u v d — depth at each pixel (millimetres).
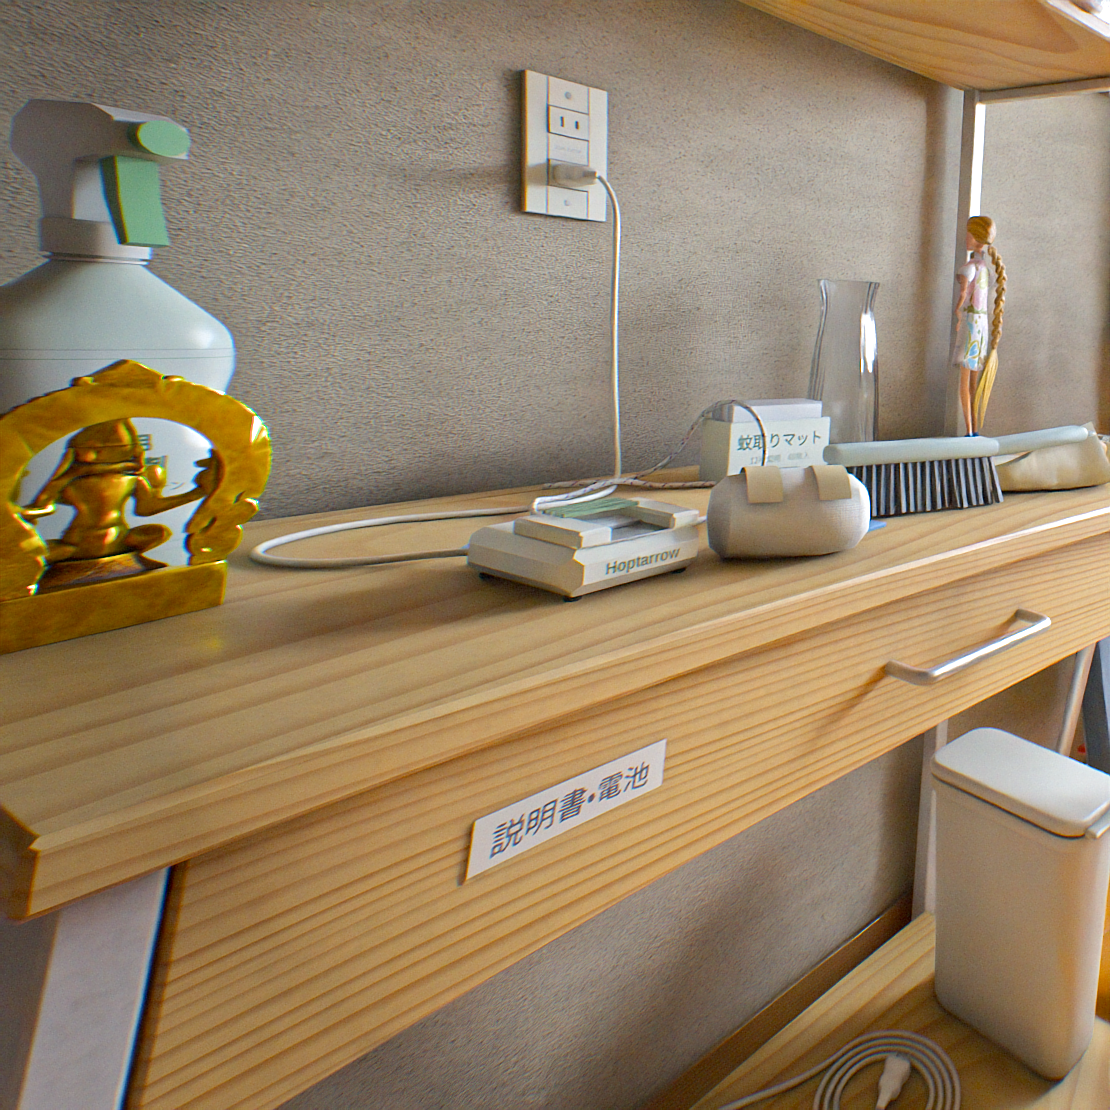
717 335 1011
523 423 858
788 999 1179
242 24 702
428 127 786
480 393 828
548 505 756
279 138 718
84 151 541
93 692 434
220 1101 395
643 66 925
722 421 875
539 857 473
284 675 445
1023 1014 1079
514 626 503
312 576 583
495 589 561
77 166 546
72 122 544
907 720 684
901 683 675
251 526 692
